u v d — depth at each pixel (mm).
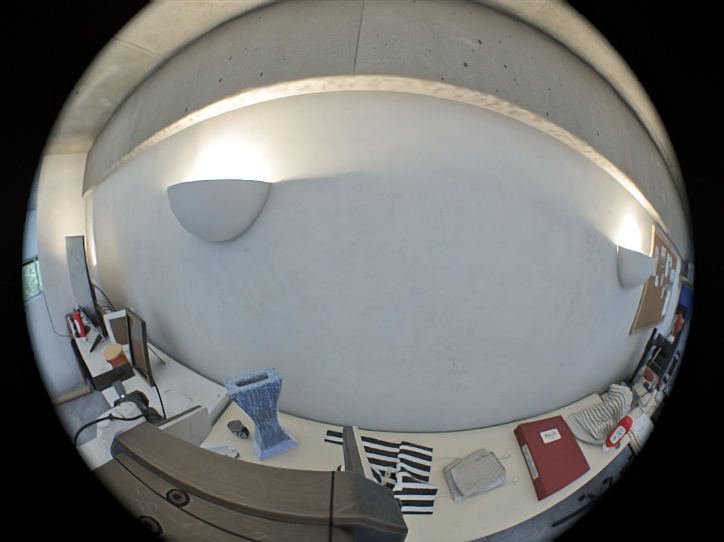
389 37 246
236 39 260
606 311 343
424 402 480
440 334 428
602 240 308
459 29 210
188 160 408
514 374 431
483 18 177
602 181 268
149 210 465
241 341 508
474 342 423
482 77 245
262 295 461
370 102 336
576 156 277
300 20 242
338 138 363
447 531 157
